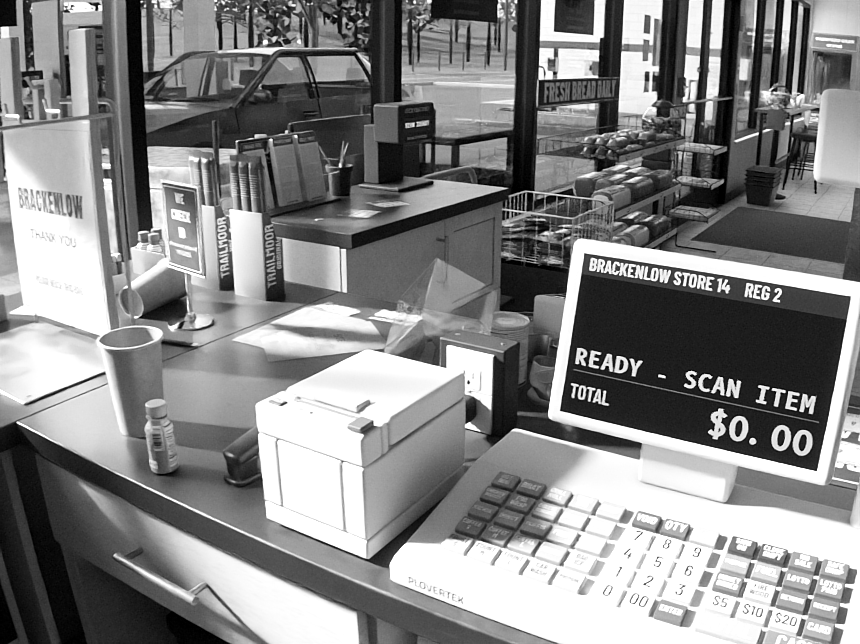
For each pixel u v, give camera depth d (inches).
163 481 37.10
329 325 58.72
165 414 37.20
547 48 797.18
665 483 33.09
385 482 31.83
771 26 367.45
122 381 39.83
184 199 55.18
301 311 61.68
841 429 28.62
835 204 329.05
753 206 314.24
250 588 35.79
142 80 76.93
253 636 36.92
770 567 28.13
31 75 315.55
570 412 33.41
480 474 34.54
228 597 36.96
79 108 46.00
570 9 167.70
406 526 33.89
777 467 29.59
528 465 35.03
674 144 172.25
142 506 37.16
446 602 29.77
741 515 31.30
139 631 51.68
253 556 33.67
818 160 27.27
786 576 27.66
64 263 50.82
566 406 33.49
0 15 63.51
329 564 31.74
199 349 53.68
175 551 38.16
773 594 27.03
